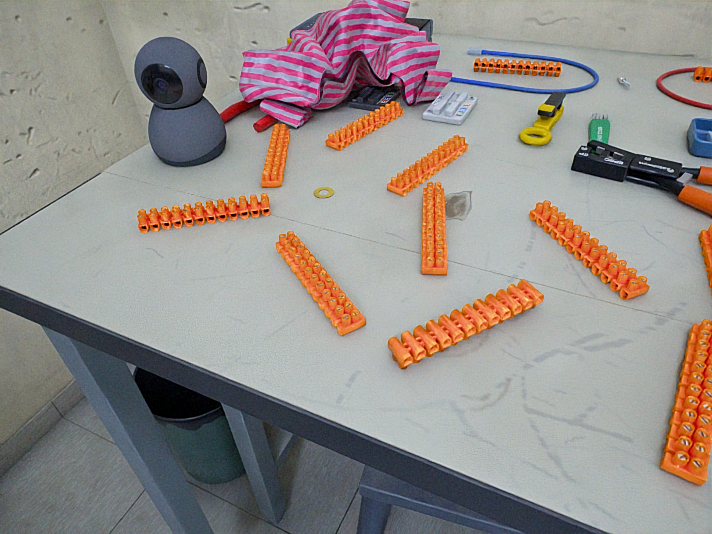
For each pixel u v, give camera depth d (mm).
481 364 337
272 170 515
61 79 1131
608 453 286
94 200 511
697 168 486
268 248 440
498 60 725
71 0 1107
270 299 392
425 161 519
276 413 330
